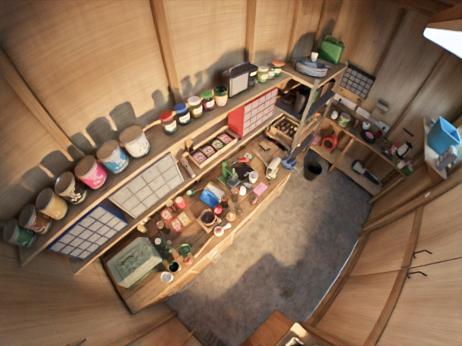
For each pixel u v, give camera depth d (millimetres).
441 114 1228
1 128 346
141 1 473
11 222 437
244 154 1820
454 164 872
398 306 688
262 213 2386
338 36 1731
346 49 1769
